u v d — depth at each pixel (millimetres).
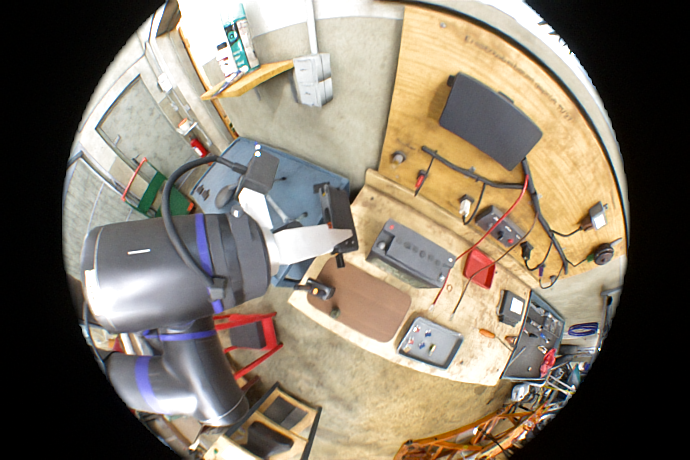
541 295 364
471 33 62
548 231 177
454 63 124
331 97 344
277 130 606
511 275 407
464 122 170
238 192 166
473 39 69
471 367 296
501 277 411
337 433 645
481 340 333
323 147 565
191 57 422
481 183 274
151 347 166
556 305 283
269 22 157
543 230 201
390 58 196
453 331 342
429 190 401
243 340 857
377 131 385
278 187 623
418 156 334
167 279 61
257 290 129
